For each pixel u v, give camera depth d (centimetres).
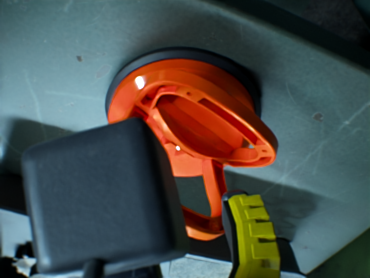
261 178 37.4
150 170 6.5
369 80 28.8
